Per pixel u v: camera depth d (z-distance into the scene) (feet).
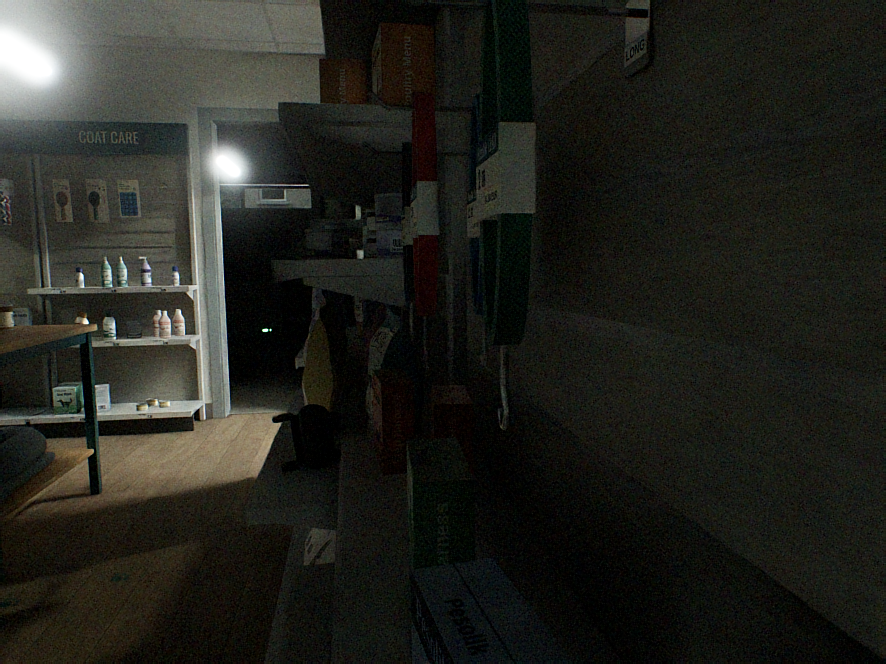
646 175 1.238
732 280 0.972
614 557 1.449
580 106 1.581
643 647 1.309
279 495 3.440
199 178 13.641
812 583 0.819
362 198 6.266
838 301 0.762
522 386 2.196
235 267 31.524
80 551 7.539
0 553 6.791
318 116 3.110
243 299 29.748
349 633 1.527
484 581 0.970
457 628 0.845
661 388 1.206
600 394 1.504
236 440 12.334
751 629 0.949
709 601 1.061
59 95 13.054
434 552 1.444
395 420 2.668
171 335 13.737
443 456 1.610
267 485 3.601
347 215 6.698
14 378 13.401
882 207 0.695
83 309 13.474
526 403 2.144
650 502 1.260
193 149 13.562
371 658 1.428
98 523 8.368
